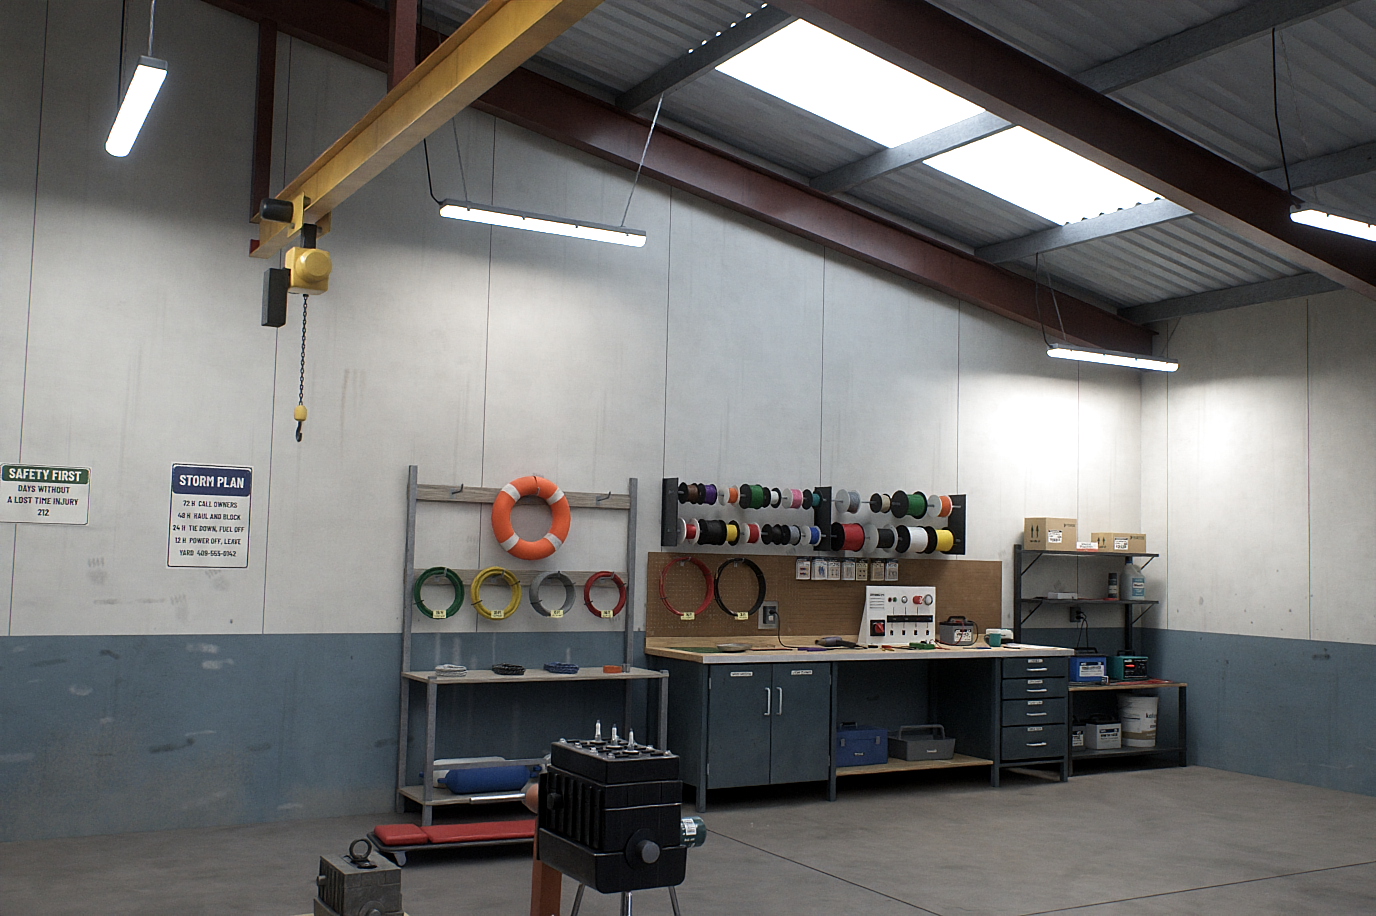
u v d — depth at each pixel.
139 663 6.868
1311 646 9.292
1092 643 10.304
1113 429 10.541
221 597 7.091
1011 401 10.009
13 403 6.639
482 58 4.348
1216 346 10.121
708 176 8.623
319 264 6.053
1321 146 7.415
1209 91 7.023
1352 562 9.069
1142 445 10.676
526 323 8.054
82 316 6.817
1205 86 6.980
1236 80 6.863
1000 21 6.721
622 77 8.178
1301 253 7.774
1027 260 10.013
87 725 6.731
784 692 8.007
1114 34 6.644
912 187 9.010
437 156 7.822
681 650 8.123
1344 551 9.124
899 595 9.181
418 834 6.285
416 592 7.540
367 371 7.548
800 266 9.095
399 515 7.600
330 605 7.379
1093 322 10.327
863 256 9.216
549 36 3.960
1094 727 9.765
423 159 7.778
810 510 9.036
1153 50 6.630
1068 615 10.196
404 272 7.686
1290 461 9.521
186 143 7.115
